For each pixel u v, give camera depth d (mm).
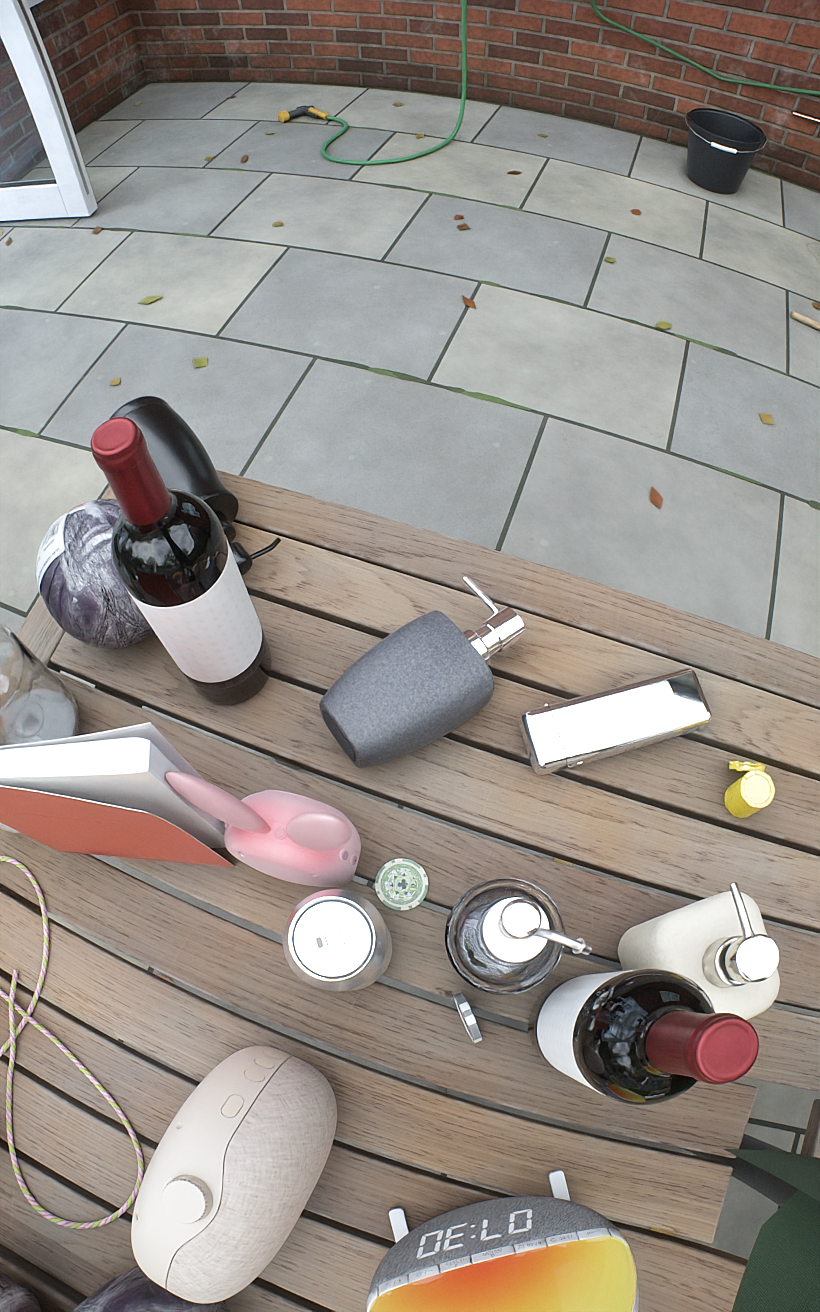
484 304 1923
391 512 1608
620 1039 307
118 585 562
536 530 1581
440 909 1237
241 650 553
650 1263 410
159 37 2661
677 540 1567
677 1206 428
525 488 1632
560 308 1917
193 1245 309
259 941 536
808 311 1958
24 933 532
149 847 509
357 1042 500
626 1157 450
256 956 530
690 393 1771
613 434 1705
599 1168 447
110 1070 485
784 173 2359
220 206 2214
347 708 548
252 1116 361
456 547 690
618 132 2487
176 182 2324
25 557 1581
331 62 2619
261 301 1951
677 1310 396
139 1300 342
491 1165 453
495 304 1923
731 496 1622
